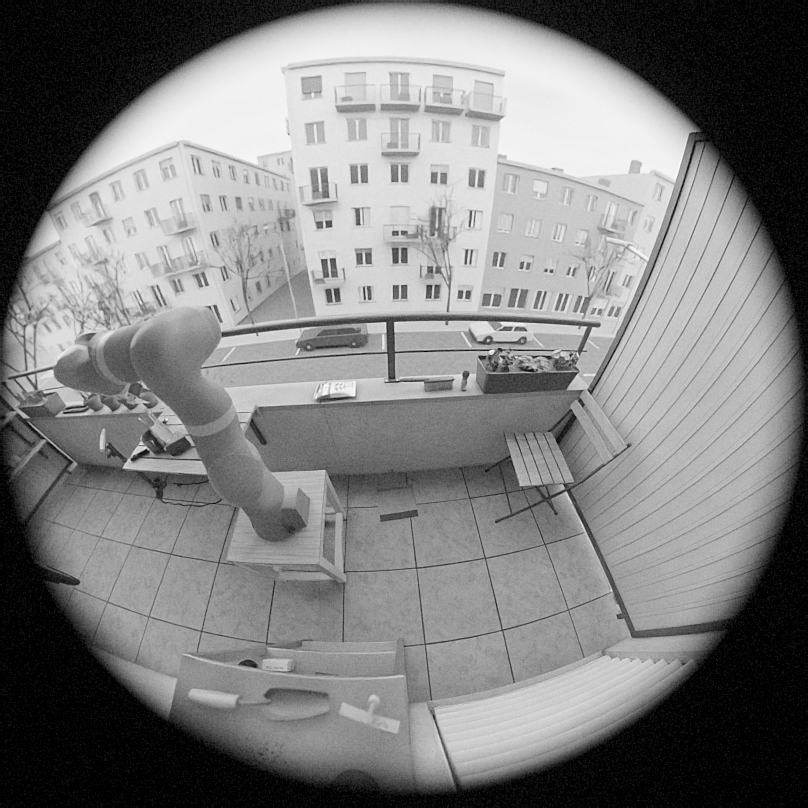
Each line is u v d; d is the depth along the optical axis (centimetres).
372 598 104.7
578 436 134.0
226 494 52.9
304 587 106.7
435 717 58.1
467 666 78.0
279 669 45.2
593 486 118.4
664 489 73.8
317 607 99.3
